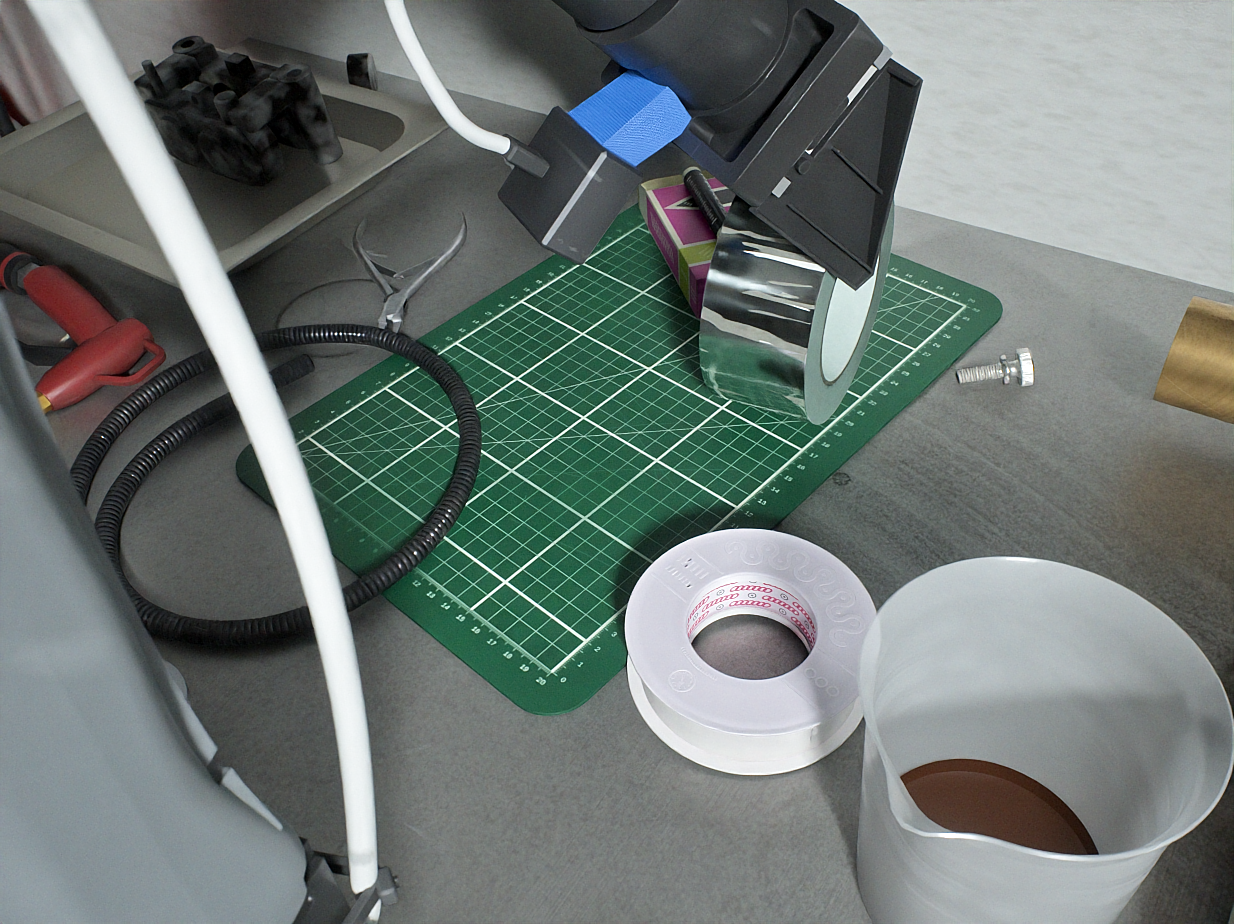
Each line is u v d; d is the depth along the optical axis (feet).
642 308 2.060
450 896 1.270
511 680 1.470
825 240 1.474
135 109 0.449
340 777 1.392
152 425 1.920
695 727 1.344
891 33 2.088
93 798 0.562
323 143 2.503
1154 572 1.545
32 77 4.043
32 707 0.510
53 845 0.542
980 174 2.160
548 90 2.662
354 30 2.919
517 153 1.316
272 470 0.578
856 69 1.274
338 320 2.113
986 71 2.029
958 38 2.021
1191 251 2.017
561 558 1.622
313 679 1.505
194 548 1.699
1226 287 2.021
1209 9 1.764
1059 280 2.057
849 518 1.656
